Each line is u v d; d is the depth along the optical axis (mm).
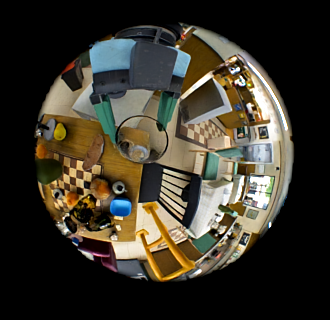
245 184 2187
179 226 1387
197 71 554
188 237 910
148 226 1058
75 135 219
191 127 1564
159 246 1117
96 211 241
